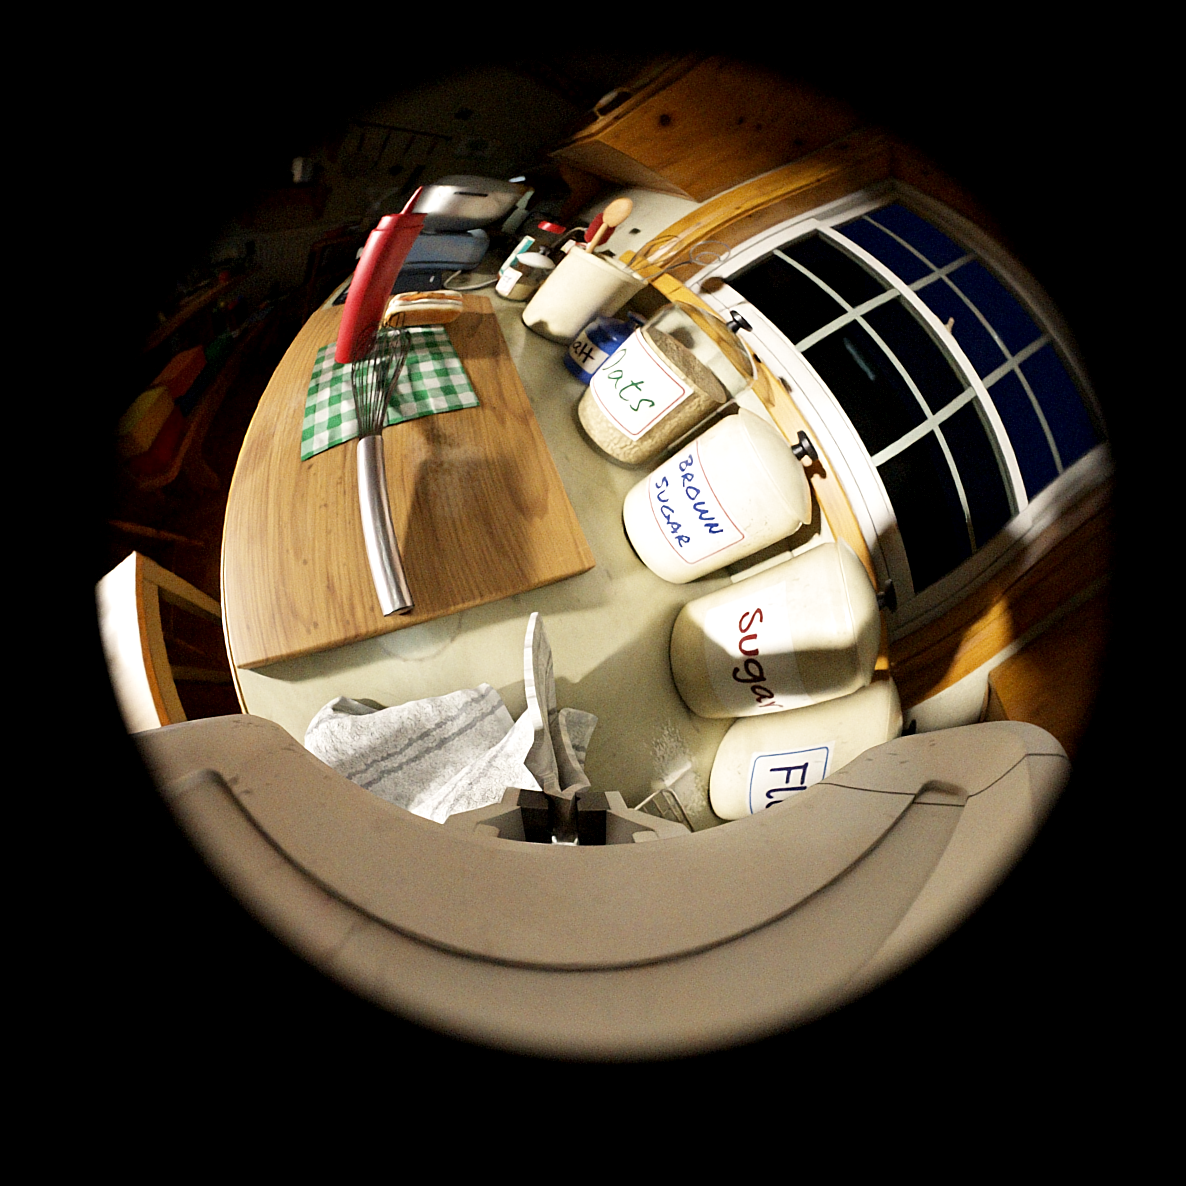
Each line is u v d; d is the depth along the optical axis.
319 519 0.129
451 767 0.133
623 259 0.390
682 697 0.283
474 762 0.131
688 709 0.287
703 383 0.281
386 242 0.054
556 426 0.332
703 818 0.231
